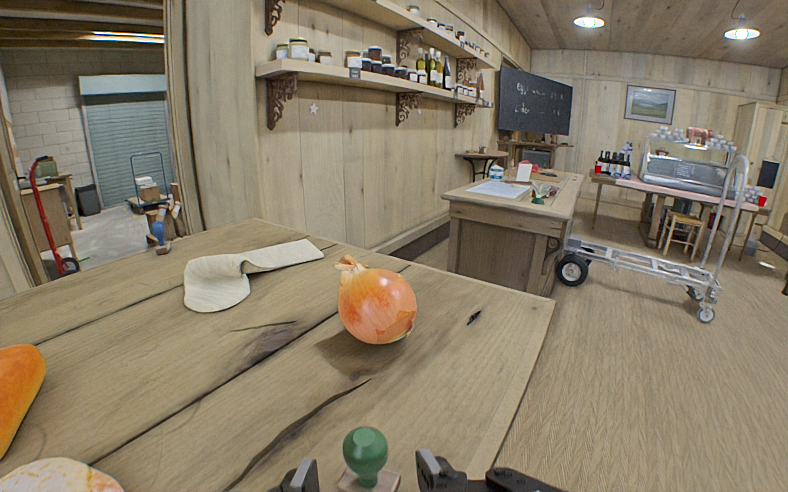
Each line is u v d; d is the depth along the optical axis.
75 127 3.928
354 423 0.229
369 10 1.560
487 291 0.433
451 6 2.463
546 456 1.018
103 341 0.285
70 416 0.187
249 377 0.268
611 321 1.845
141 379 0.244
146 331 0.314
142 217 4.078
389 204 2.362
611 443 1.026
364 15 1.642
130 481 0.153
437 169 2.897
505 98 3.852
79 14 2.340
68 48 3.434
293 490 0.099
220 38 1.303
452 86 2.644
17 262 1.018
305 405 0.243
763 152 3.118
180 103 1.594
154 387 0.238
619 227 3.845
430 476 0.113
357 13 1.604
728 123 3.702
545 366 1.505
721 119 3.752
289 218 1.607
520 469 0.978
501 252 1.567
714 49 3.196
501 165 4.981
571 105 5.146
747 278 2.320
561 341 1.691
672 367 1.381
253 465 0.189
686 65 3.819
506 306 0.396
